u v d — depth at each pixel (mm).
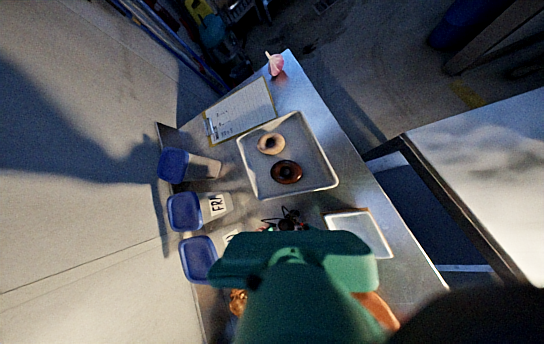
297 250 129
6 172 211
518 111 178
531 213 170
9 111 240
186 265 285
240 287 108
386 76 949
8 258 185
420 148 220
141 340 246
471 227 208
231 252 142
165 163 348
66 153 274
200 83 987
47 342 181
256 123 369
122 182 330
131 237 298
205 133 472
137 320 253
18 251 192
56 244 219
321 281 78
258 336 54
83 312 212
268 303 66
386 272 233
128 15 578
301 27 1260
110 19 538
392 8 952
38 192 227
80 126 311
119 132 375
